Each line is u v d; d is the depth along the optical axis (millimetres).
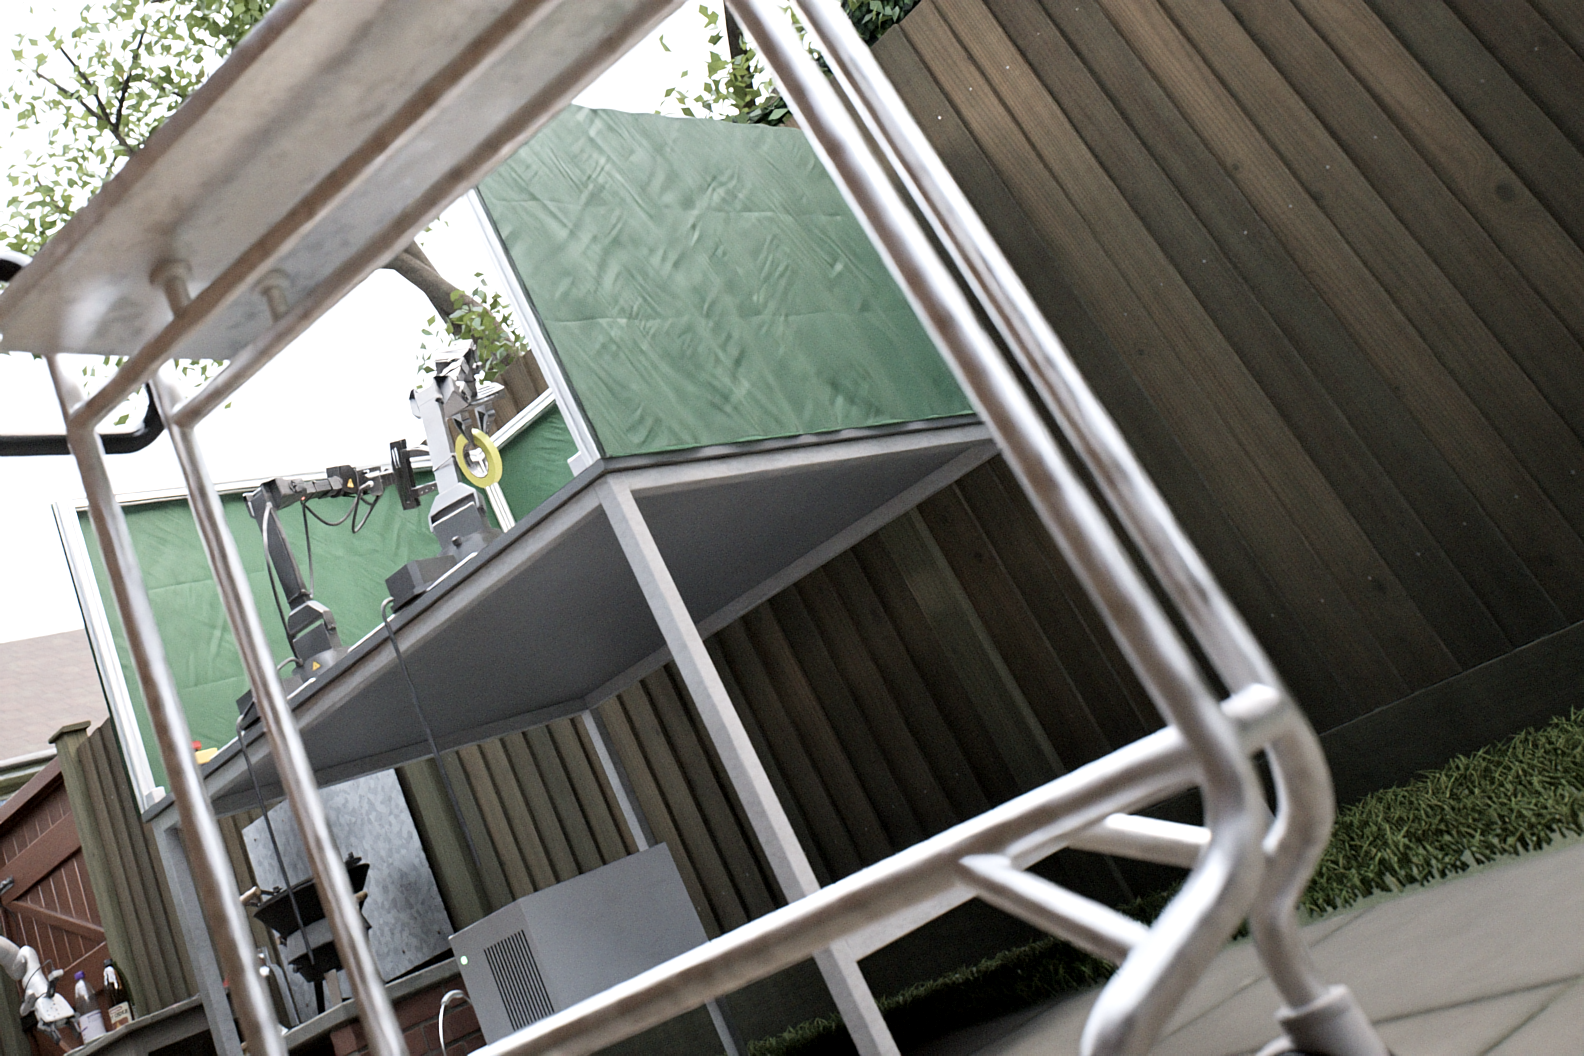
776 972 3670
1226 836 725
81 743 6041
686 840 3897
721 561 3108
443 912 4474
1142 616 773
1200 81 3067
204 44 9203
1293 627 2890
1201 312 3039
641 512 2514
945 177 994
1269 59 2984
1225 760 739
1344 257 2860
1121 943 721
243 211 1282
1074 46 3269
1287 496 2918
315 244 1380
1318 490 2872
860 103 1033
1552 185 2637
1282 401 2933
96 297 1306
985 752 3324
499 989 2691
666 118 2957
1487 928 1502
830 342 2790
